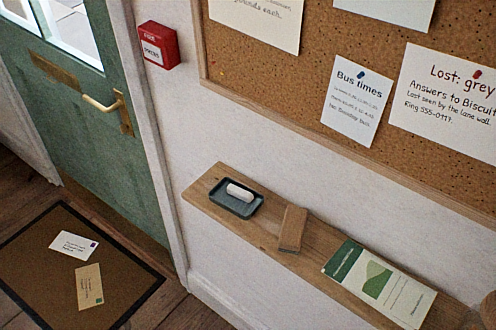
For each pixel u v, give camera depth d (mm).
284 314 1571
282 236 1014
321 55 777
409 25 631
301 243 1042
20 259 2199
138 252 2214
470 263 855
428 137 725
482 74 614
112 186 1983
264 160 1096
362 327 1269
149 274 2121
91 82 1479
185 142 1301
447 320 908
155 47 1024
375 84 736
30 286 2097
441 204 789
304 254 1022
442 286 946
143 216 1956
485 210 746
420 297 923
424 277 967
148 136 1388
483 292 879
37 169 2578
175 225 1684
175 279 2109
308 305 1408
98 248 2229
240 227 1078
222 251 1597
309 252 1025
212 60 978
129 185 1836
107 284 2092
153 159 1465
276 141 1021
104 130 1662
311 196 1059
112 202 2124
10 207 2434
